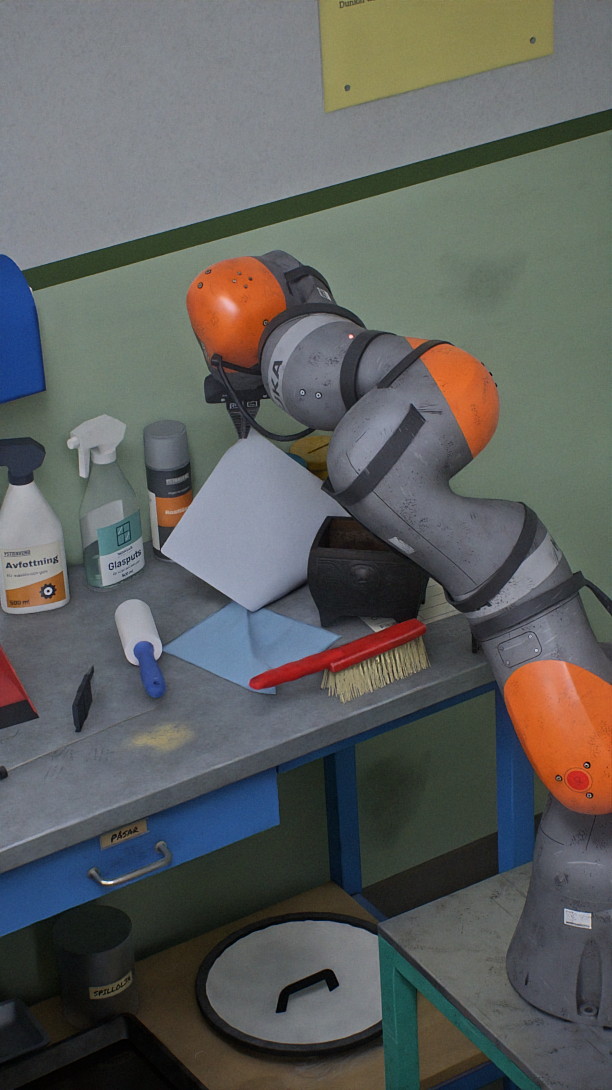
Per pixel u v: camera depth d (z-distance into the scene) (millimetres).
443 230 3911
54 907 3257
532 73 3889
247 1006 3951
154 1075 3818
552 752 2898
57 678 3484
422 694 3415
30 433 3648
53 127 3479
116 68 3497
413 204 3861
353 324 3021
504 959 3195
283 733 3328
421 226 3886
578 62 3929
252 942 4055
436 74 3786
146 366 3712
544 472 4221
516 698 2918
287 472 3548
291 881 4267
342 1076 3800
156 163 3590
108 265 3611
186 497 3720
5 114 3432
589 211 4056
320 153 3734
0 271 3372
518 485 4200
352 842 4195
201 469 3837
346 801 4152
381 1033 3819
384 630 3428
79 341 3633
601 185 4049
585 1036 3054
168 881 4118
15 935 3989
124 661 3514
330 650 3374
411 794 4341
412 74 3762
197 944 4106
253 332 3139
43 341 3601
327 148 3737
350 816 4170
